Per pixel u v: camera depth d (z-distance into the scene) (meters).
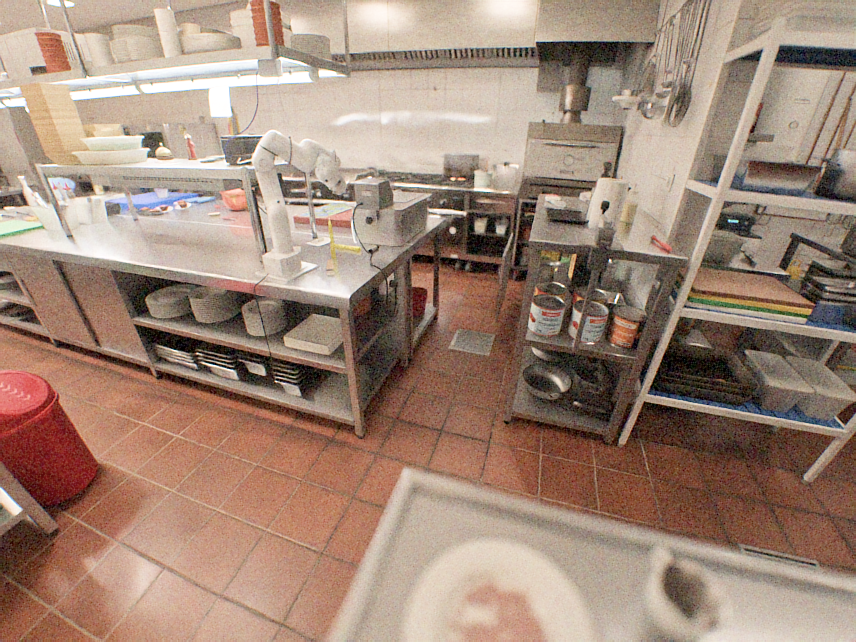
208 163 1.682
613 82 3.317
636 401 1.586
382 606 0.411
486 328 2.756
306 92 4.231
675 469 1.608
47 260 1.876
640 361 1.474
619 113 3.169
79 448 1.409
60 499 1.353
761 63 0.939
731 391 1.457
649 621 0.397
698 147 1.329
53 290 2.006
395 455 1.666
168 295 1.937
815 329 1.214
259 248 1.576
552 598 0.389
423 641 0.351
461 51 3.443
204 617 1.056
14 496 1.103
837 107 2.869
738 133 1.031
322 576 1.187
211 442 1.690
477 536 0.491
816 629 0.380
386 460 1.639
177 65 1.487
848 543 1.272
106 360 2.249
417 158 4.235
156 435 1.711
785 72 2.630
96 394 1.954
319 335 1.670
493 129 3.842
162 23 1.485
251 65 1.602
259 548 1.260
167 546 1.243
